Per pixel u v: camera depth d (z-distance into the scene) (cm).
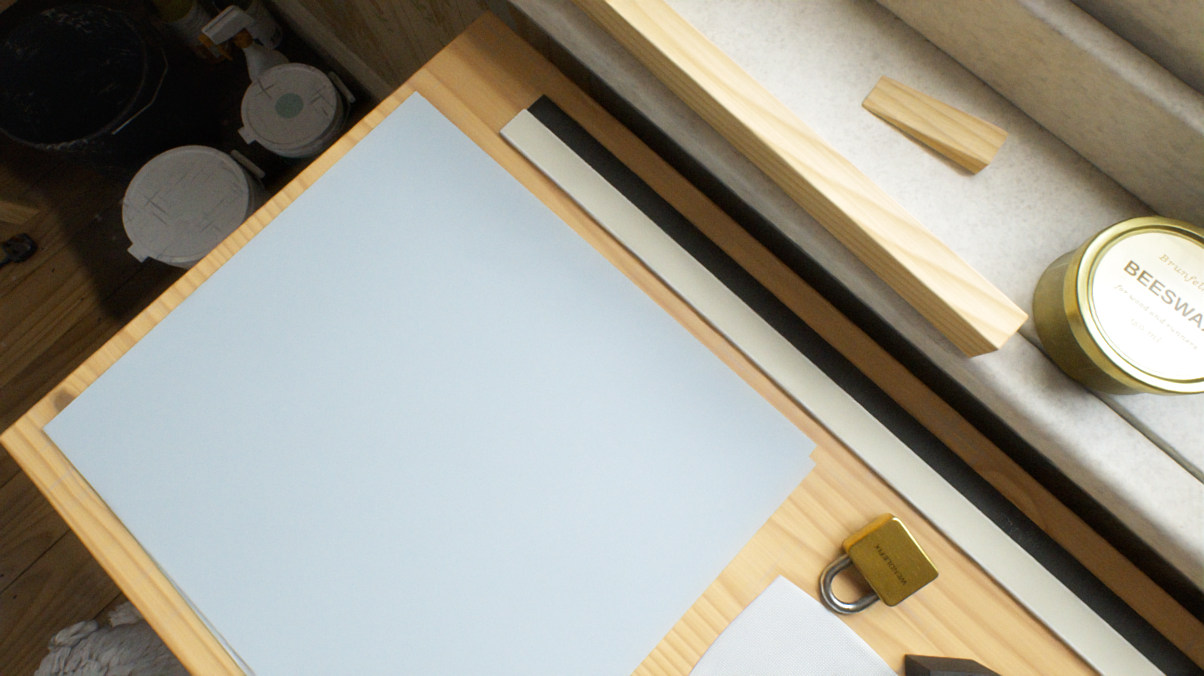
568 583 36.6
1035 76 33.5
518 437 38.4
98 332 119.7
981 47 34.5
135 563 37.1
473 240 41.2
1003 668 35.7
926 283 31.0
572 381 39.1
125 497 37.7
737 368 39.5
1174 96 29.9
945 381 43.8
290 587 36.6
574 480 37.8
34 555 111.0
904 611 36.4
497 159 42.7
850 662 35.7
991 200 34.7
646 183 42.3
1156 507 31.2
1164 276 30.0
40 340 119.4
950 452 37.9
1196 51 29.3
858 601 35.9
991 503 37.3
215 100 130.3
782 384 38.8
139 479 38.0
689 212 41.8
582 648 35.8
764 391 39.2
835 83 36.3
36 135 109.0
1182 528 30.9
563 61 50.4
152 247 103.1
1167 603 36.4
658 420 38.6
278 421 38.7
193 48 124.5
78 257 123.0
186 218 104.1
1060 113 34.0
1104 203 34.6
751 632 36.1
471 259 40.9
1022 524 37.0
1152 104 30.2
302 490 37.8
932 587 36.7
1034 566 36.4
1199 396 32.3
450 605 36.3
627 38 35.6
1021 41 32.6
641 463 38.0
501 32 44.8
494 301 40.3
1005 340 30.4
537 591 36.5
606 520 37.3
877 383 39.3
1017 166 35.1
